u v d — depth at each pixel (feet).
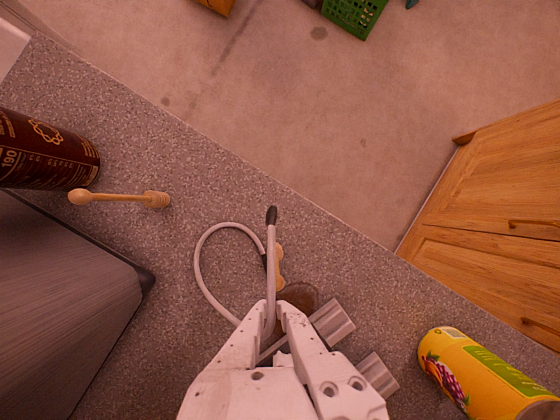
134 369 0.803
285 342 0.724
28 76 0.774
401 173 3.927
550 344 1.516
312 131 3.834
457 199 3.037
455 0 3.953
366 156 3.890
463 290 2.260
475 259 2.333
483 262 2.240
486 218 2.479
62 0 3.595
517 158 2.554
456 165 3.450
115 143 0.792
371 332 0.849
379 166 3.904
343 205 3.875
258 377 0.222
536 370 0.887
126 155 0.795
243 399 0.187
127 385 0.802
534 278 1.798
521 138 2.657
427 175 3.953
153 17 3.674
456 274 2.448
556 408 0.536
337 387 0.198
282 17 3.789
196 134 0.807
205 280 0.814
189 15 3.705
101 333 0.568
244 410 0.179
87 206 0.789
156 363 0.807
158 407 0.808
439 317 0.864
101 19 3.630
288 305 0.411
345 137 3.866
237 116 3.763
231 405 0.183
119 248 0.796
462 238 2.615
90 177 0.757
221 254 0.816
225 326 0.819
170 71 3.696
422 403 0.863
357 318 0.846
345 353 0.844
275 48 3.787
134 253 0.799
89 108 0.786
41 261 0.540
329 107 3.847
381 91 3.894
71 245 0.654
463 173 3.217
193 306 0.812
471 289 2.194
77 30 3.611
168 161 0.803
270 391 0.194
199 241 0.786
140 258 0.800
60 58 0.780
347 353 0.845
